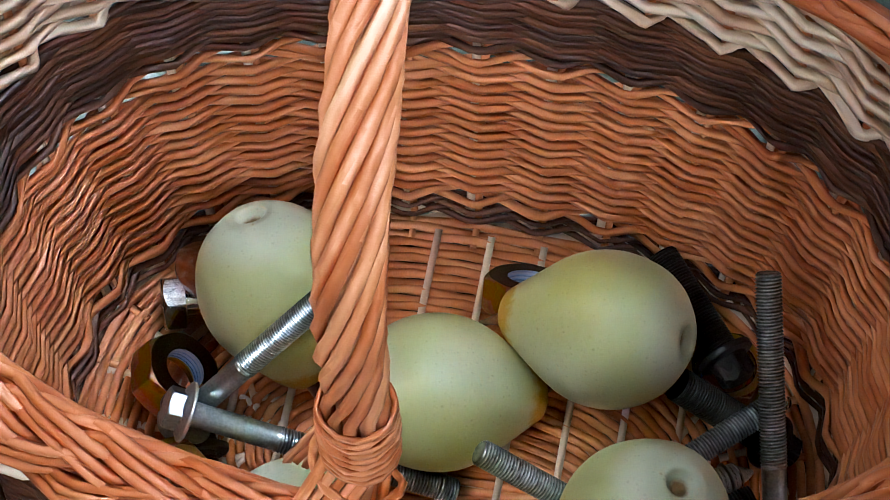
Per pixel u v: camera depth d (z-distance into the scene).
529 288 1.058
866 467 1.011
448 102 1.066
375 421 0.741
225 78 1.048
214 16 1.001
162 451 0.802
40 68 0.958
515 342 1.064
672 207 1.086
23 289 1.027
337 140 0.644
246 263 1.037
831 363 1.065
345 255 0.662
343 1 0.637
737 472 1.078
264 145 1.092
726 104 1.003
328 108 0.644
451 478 1.080
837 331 1.047
